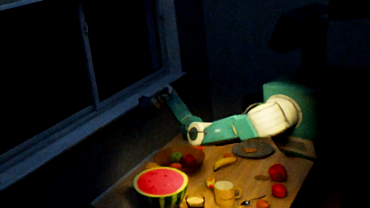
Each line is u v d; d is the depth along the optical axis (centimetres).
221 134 144.9
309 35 127.6
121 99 262.1
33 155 206.5
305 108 125.4
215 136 147.9
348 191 129.4
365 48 253.4
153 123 273.6
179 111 172.6
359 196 126.8
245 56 307.0
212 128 149.8
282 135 136.2
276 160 207.0
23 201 192.0
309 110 124.4
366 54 254.1
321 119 122.8
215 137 147.8
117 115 238.4
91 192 229.2
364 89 124.5
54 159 201.2
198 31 314.0
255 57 302.1
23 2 188.8
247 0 292.3
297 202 284.9
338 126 127.5
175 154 221.8
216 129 147.7
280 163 203.5
